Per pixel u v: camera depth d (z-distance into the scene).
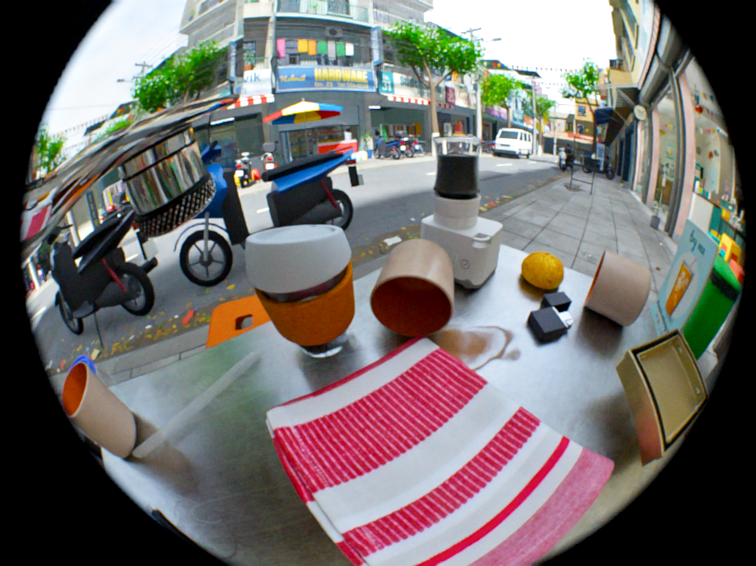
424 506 0.062
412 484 0.079
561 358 0.154
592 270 1.072
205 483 0.051
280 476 0.082
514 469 0.072
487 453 0.090
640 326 0.138
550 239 1.539
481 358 0.180
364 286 0.302
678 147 0.809
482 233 0.261
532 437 0.088
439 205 0.280
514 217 2.031
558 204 2.484
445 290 0.180
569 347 0.162
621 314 0.143
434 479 0.080
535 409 0.117
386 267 0.214
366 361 0.191
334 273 0.152
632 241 1.325
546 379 0.140
